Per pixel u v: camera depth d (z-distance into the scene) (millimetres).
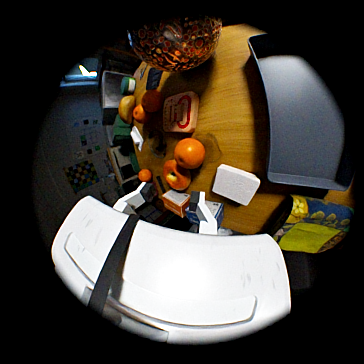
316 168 60
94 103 882
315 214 53
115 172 975
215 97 122
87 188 1251
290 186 105
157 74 144
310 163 66
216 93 117
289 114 64
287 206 109
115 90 380
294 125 66
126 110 244
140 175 348
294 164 88
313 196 73
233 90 98
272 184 129
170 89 159
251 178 131
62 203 660
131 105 244
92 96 750
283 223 107
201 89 126
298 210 77
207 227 56
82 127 866
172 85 150
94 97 805
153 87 176
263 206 156
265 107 81
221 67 80
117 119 442
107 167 1674
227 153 164
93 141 1204
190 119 158
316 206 55
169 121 191
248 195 145
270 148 89
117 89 389
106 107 390
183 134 205
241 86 87
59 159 568
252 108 98
